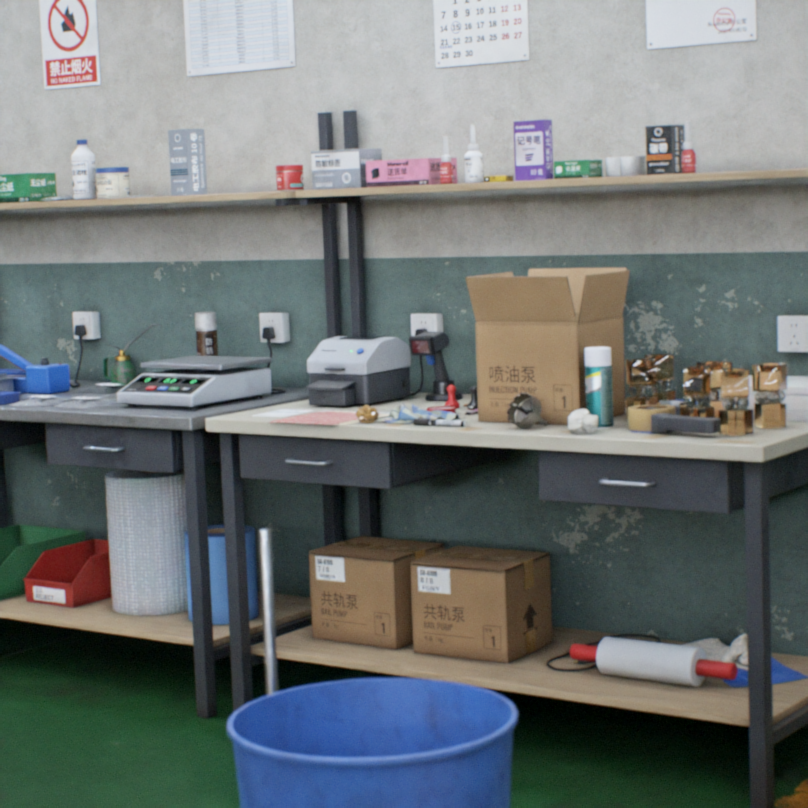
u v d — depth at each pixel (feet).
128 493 17.514
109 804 14.158
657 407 14.071
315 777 9.021
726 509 13.176
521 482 16.761
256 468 15.701
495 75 16.451
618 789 14.023
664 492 13.452
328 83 17.535
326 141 17.440
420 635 15.710
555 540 16.618
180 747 15.563
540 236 16.363
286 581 18.516
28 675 18.169
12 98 20.032
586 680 14.667
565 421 14.414
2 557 19.889
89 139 19.431
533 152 15.330
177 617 17.482
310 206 17.821
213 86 18.365
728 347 15.422
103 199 18.194
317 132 17.675
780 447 13.116
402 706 10.385
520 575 15.407
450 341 17.045
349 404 16.221
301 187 17.392
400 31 16.992
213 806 14.012
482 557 15.719
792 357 15.099
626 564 16.218
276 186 18.038
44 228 19.965
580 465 13.839
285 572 18.511
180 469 16.341
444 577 15.505
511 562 15.483
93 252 19.577
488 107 16.530
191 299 18.843
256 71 18.027
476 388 15.699
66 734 16.083
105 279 19.518
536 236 16.386
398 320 17.362
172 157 17.659
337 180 16.541
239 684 16.120
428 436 14.534
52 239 19.912
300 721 10.279
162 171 18.883
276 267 18.149
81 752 15.535
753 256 15.202
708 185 15.367
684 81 15.390
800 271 14.978
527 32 16.200
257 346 18.401
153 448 16.374
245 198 17.136
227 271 18.522
